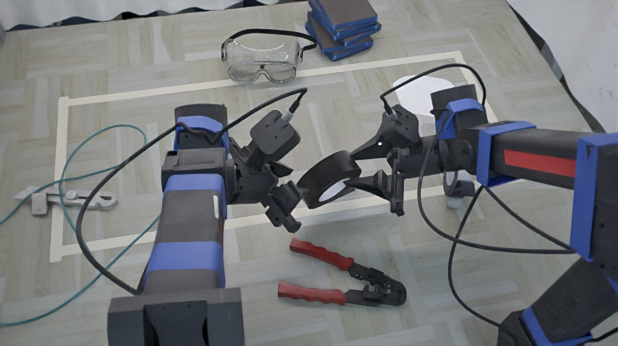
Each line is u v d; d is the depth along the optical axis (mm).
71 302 825
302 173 982
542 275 886
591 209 477
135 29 1183
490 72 1154
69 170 964
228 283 854
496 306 852
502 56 1185
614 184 449
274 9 1243
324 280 864
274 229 913
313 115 1063
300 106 1075
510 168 620
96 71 1106
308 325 821
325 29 1153
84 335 797
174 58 1137
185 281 380
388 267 882
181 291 370
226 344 351
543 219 948
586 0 1069
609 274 476
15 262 859
